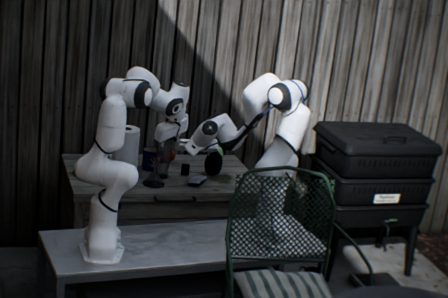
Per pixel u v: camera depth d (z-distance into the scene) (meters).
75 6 3.594
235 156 3.944
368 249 4.293
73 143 3.840
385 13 3.990
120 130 2.858
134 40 3.723
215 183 3.545
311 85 4.050
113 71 3.755
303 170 2.915
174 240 3.174
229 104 3.984
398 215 3.831
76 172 2.914
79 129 3.821
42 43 3.620
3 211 3.883
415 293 2.362
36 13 3.561
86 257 2.934
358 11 3.967
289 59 3.954
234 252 3.116
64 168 3.608
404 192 3.786
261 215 3.230
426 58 4.151
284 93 2.986
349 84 4.092
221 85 3.917
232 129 3.303
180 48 3.791
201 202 3.456
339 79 4.068
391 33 4.042
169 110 3.257
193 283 3.234
